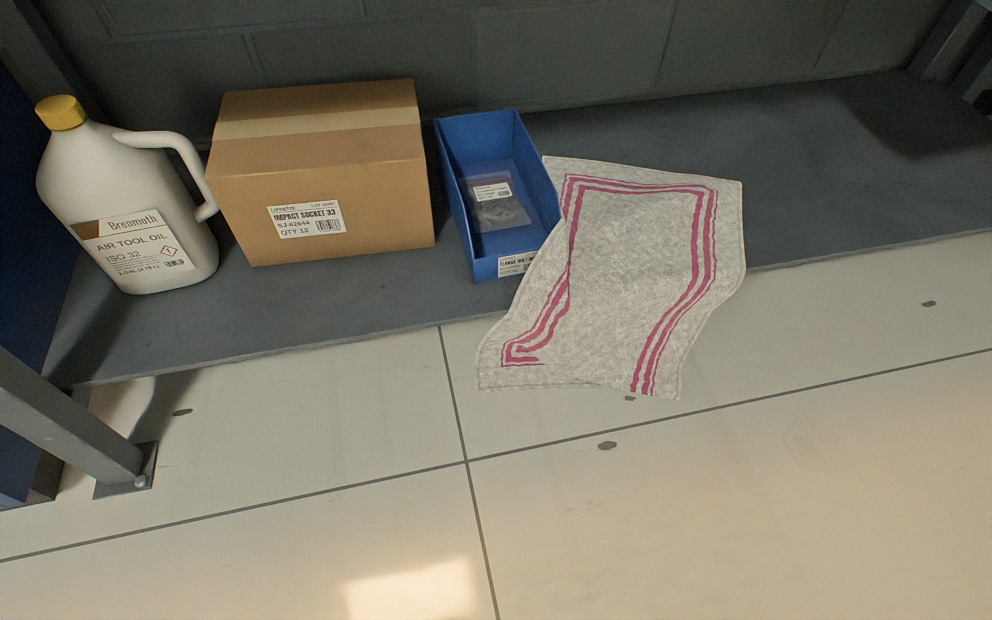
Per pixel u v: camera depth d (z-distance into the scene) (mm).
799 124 1138
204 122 1035
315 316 808
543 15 1021
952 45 1195
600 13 1043
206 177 719
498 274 848
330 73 1016
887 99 1204
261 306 817
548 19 1029
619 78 1167
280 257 855
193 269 815
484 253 888
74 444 731
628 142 1086
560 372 959
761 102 1185
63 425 700
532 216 944
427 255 888
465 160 1017
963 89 1324
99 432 772
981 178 1042
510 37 1040
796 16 1145
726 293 896
